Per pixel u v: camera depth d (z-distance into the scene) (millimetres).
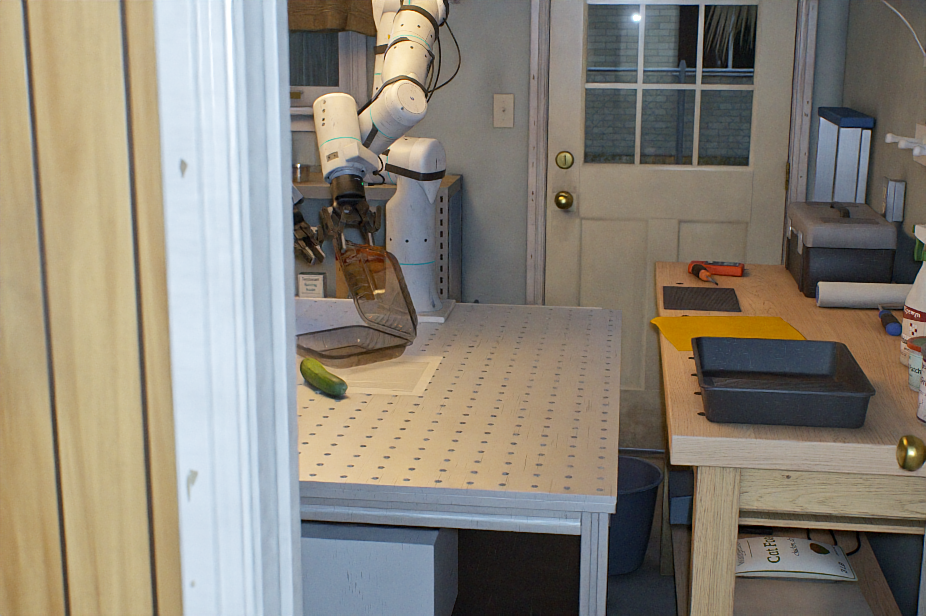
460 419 2306
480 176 4364
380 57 3044
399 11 2943
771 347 2325
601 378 2576
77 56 933
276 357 1017
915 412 2107
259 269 973
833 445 1953
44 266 973
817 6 4080
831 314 2814
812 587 2780
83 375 989
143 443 995
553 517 1968
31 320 984
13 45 937
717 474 2024
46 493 1016
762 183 4243
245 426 971
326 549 2496
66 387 993
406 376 2582
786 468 1971
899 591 3072
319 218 4472
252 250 953
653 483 3443
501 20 4237
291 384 1037
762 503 2048
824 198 4021
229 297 950
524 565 3028
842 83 4138
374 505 2002
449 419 2305
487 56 4270
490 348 2808
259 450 990
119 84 933
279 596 1064
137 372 982
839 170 3607
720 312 2827
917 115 3053
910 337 2363
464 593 2878
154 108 934
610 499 1937
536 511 1969
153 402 986
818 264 2955
